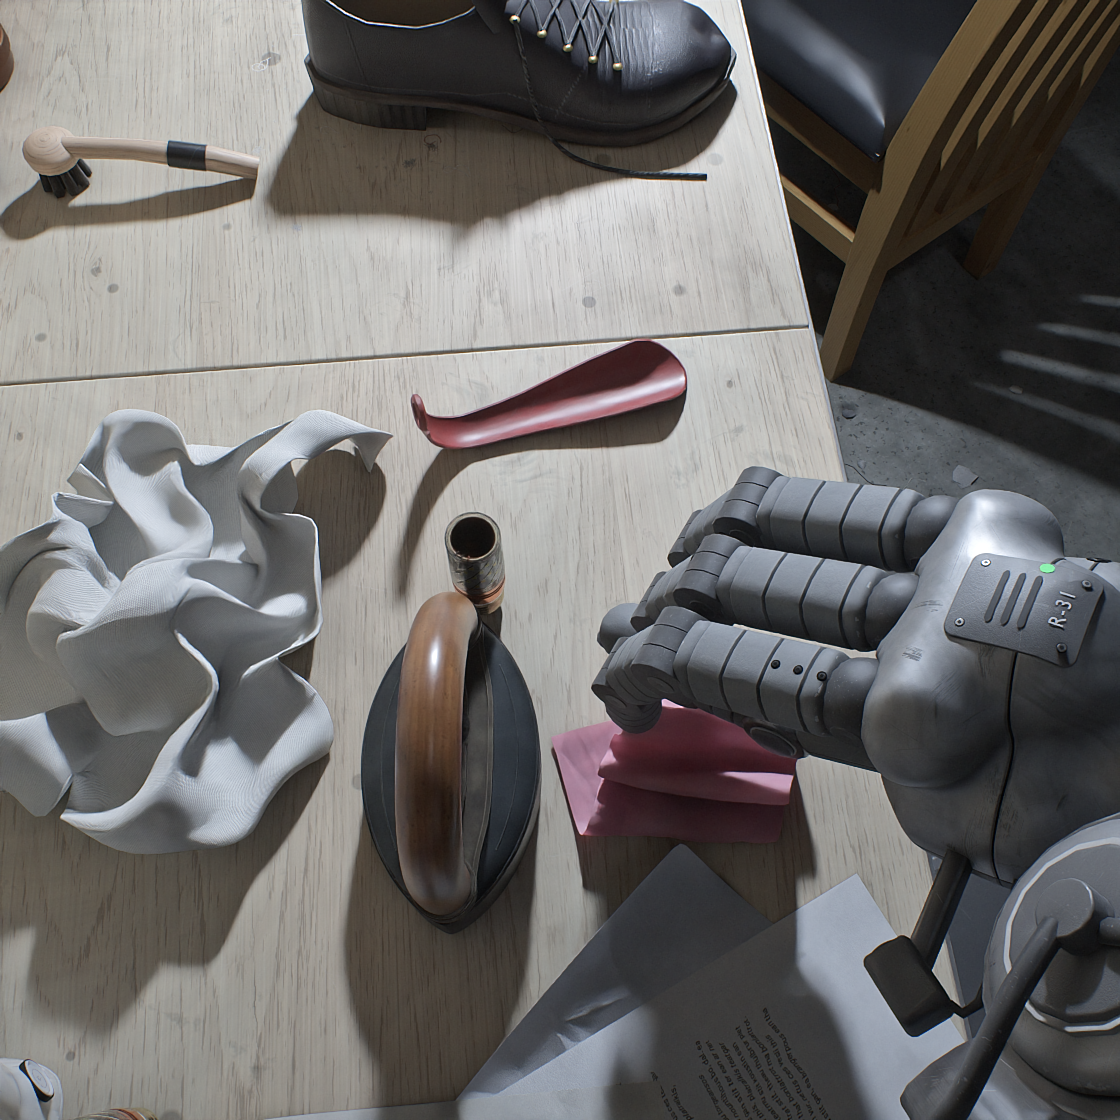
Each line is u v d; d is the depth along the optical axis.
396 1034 0.524
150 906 0.547
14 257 0.706
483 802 0.515
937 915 0.356
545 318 0.691
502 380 0.672
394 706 0.541
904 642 0.351
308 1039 0.523
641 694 0.439
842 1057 0.521
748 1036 0.524
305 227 0.718
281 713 0.572
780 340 0.686
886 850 0.561
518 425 0.657
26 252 0.708
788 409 0.666
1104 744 0.337
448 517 0.634
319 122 0.755
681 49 0.721
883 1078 0.517
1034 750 0.345
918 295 1.799
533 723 0.543
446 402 0.666
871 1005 0.530
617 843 0.561
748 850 0.560
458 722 0.434
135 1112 0.483
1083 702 0.326
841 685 0.359
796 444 0.656
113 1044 0.521
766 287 0.702
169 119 0.755
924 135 1.265
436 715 0.427
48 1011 0.527
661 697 0.435
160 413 0.661
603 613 0.611
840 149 1.397
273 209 0.724
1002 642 0.331
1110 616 0.330
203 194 0.729
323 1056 0.520
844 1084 0.516
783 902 0.550
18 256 0.707
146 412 0.617
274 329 0.686
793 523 0.419
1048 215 1.868
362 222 0.720
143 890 0.550
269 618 0.577
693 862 0.542
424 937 0.542
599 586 0.618
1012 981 0.240
